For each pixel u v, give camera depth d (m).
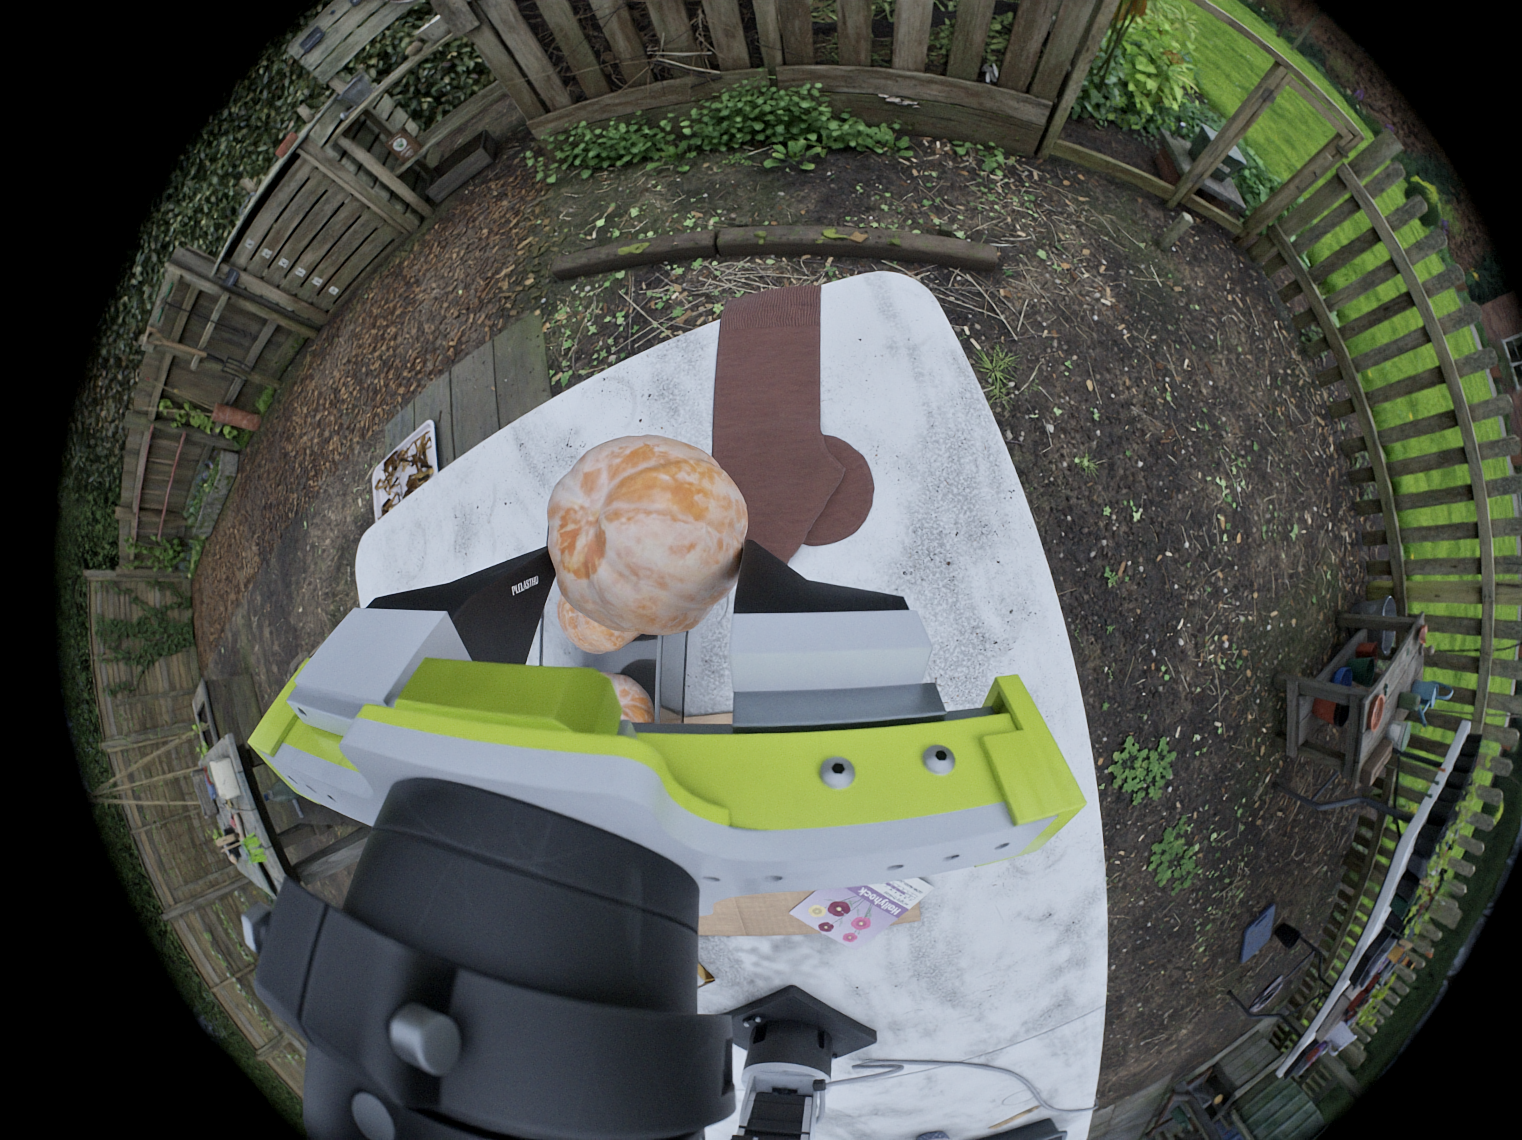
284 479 1.262
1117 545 1.022
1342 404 0.832
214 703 0.896
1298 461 0.963
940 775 0.066
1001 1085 0.301
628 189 1.127
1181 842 0.971
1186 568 1.003
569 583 0.113
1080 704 0.313
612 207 1.126
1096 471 1.028
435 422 1.159
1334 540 0.942
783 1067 0.241
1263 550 0.977
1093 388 1.027
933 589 0.322
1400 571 0.680
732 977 0.327
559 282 1.134
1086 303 1.031
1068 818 0.060
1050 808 0.057
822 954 0.322
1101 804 1.010
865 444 0.327
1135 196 1.010
